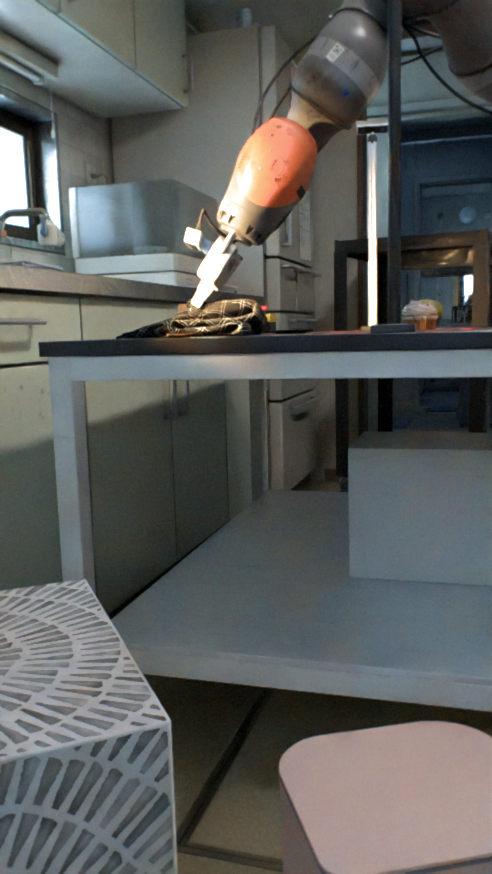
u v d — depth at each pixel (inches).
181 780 48.73
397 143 40.12
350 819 26.95
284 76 112.96
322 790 28.69
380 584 57.89
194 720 56.22
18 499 52.99
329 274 137.44
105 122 116.02
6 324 49.11
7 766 19.50
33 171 102.60
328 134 52.05
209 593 56.95
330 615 51.91
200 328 49.19
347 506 83.52
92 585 49.66
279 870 40.33
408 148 258.53
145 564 73.52
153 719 21.21
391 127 40.05
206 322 49.65
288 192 49.73
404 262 110.73
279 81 110.26
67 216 105.34
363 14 48.84
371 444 59.57
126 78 96.14
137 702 22.21
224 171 112.22
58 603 30.62
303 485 135.69
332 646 46.84
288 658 45.31
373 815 27.13
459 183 257.83
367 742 31.92
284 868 30.25
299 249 124.15
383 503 58.08
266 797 46.71
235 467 100.28
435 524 57.21
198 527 87.34
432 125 249.78
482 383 106.41
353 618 51.26
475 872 25.03
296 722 55.53
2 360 50.94
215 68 110.39
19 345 52.79
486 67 50.60
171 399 79.03
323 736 32.49
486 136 228.07
